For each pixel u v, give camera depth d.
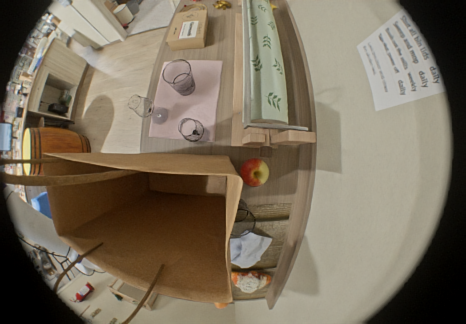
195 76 0.400
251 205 0.385
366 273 0.080
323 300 0.128
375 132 0.142
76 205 0.118
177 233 0.181
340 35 0.174
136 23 1.356
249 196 0.388
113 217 0.180
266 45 0.245
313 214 0.301
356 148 0.188
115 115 1.296
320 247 0.232
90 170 0.162
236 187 0.089
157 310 0.812
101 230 0.131
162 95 0.397
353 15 0.111
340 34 0.172
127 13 1.154
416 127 0.061
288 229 0.384
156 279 0.081
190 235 0.181
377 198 0.124
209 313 0.939
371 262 0.084
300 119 0.390
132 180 0.287
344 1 0.109
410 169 0.070
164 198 0.333
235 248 0.361
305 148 0.359
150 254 0.120
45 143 0.570
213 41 0.406
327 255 0.197
